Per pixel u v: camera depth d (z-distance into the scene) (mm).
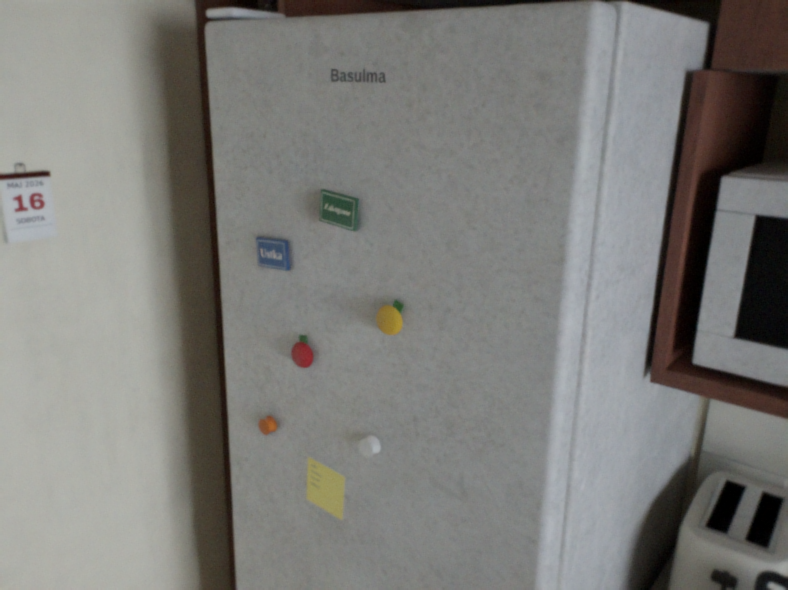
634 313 901
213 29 974
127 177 1215
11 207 1063
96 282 1208
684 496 1407
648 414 1049
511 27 698
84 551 1298
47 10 1063
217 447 1505
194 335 1396
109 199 1197
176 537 1465
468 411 839
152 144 1241
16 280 1103
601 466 917
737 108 986
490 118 734
